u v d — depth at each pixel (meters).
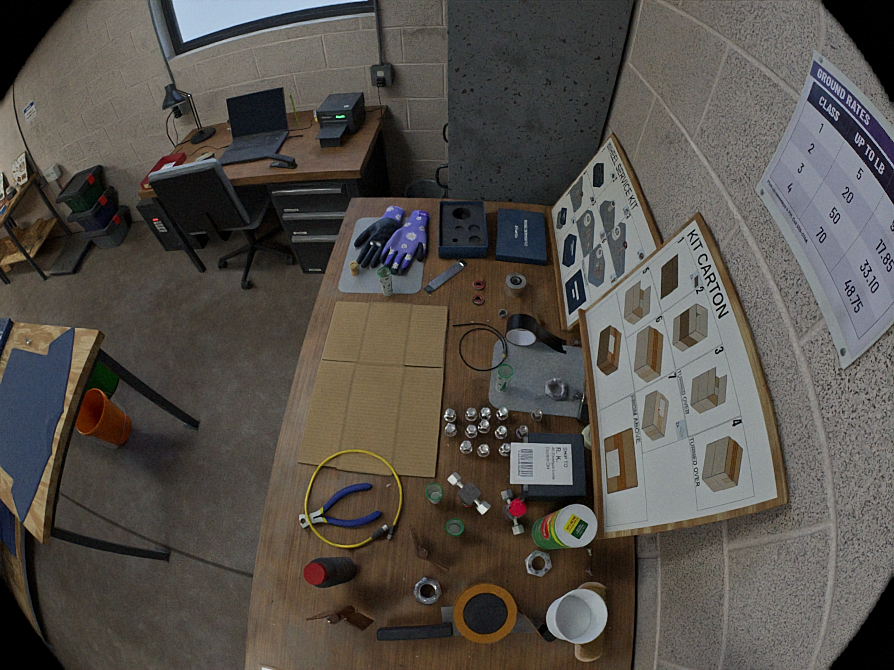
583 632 0.517
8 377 0.895
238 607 1.255
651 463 0.496
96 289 2.198
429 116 1.903
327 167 1.526
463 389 0.824
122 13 1.043
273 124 1.666
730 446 0.380
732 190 0.436
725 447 0.387
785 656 0.190
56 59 1.030
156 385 1.798
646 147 0.711
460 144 1.041
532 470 0.658
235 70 1.605
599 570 0.621
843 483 0.217
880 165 0.153
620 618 0.567
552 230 1.055
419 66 1.648
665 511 0.443
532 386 0.821
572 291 0.903
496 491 0.711
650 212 0.723
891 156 0.128
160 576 1.277
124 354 1.901
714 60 0.408
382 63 1.604
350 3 1.405
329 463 0.733
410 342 0.876
